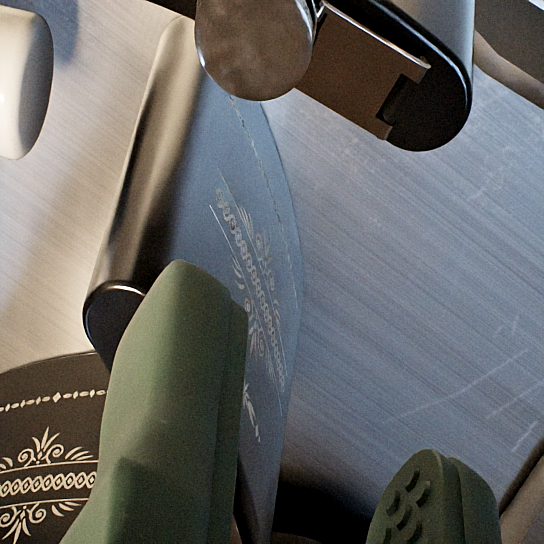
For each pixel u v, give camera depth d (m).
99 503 0.134
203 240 0.333
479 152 0.389
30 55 0.337
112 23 0.382
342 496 0.475
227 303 0.164
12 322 0.451
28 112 0.343
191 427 0.145
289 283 0.396
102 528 0.130
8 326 0.452
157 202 0.324
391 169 0.396
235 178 0.360
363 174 0.399
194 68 0.360
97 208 0.420
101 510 0.133
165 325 0.156
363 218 0.408
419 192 0.400
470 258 0.410
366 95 0.262
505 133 0.384
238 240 0.354
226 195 0.352
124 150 0.406
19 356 0.459
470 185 0.396
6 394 0.454
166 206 0.324
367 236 0.411
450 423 0.449
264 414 0.356
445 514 0.167
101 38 0.386
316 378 0.446
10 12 0.341
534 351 0.427
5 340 0.456
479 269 0.412
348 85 0.261
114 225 0.321
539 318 0.419
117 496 0.132
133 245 0.313
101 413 0.432
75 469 0.418
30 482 0.419
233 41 0.250
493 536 0.171
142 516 0.132
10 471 0.426
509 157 0.389
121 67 0.390
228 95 0.369
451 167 0.393
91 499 0.137
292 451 0.466
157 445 0.141
